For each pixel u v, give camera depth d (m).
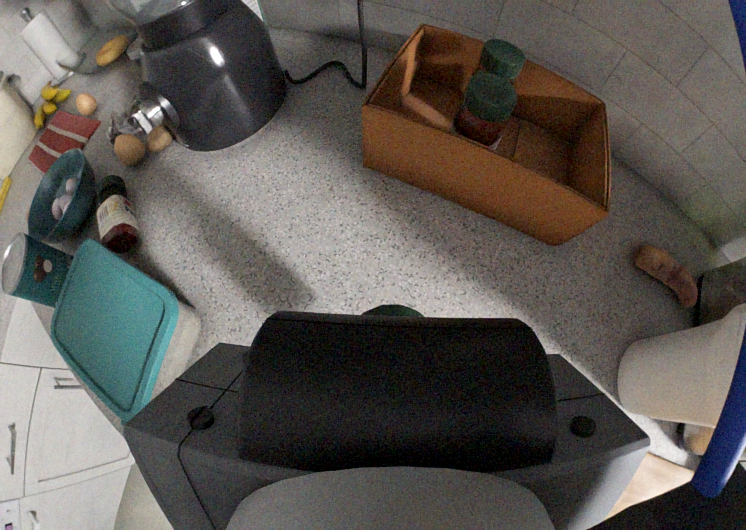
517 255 0.287
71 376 0.522
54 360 0.458
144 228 0.303
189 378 0.065
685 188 0.273
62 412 0.498
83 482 0.573
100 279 0.209
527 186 0.226
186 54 0.203
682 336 0.175
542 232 0.273
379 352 0.051
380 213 0.301
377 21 0.341
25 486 0.302
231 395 0.061
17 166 0.372
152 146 0.322
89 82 0.427
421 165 0.272
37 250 0.199
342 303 0.276
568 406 0.056
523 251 0.288
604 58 0.224
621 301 0.269
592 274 0.279
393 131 0.244
